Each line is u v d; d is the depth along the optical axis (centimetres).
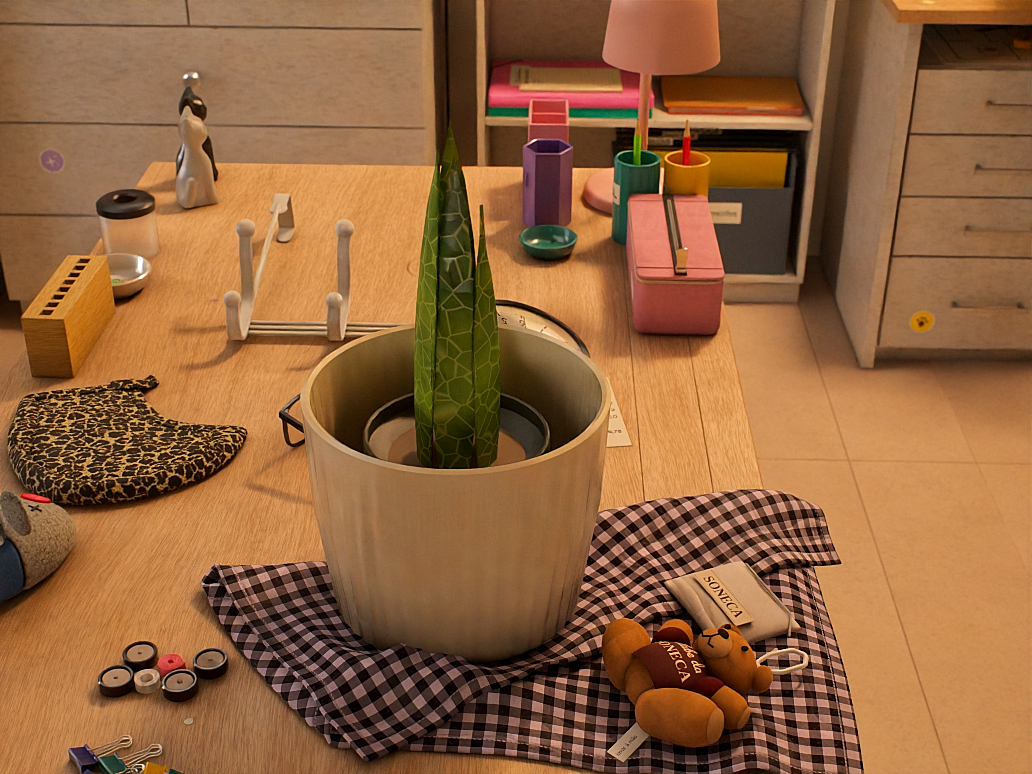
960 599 225.7
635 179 155.5
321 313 145.0
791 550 110.6
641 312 140.0
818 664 98.9
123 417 124.7
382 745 91.2
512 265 155.2
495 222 165.3
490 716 94.0
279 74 273.8
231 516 114.1
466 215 89.6
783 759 90.1
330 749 91.8
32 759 90.9
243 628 101.1
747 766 88.8
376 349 104.0
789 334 303.0
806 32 303.1
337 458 90.7
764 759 89.3
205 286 150.3
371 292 149.3
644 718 90.9
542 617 97.5
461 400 94.4
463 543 90.8
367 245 159.5
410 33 269.3
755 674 93.8
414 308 146.1
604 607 102.6
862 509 247.0
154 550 110.1
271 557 109.4
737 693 91.8
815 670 98.3
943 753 196.5
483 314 92.4
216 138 280.5
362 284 150.9
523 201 163.8
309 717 93.5
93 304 138.1
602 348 138.9
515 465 88.6
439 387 94.0
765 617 101.1
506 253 157.9
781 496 114.5
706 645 93.6
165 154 282.4
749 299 315.8
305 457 121.7
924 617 221.7
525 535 91.9
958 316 283.7
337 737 92.3
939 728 200.6
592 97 292.5
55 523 106.3
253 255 157.1
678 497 112.6
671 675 91.9
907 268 278.9
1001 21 249.7
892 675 210.1
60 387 131.8
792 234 316.1
